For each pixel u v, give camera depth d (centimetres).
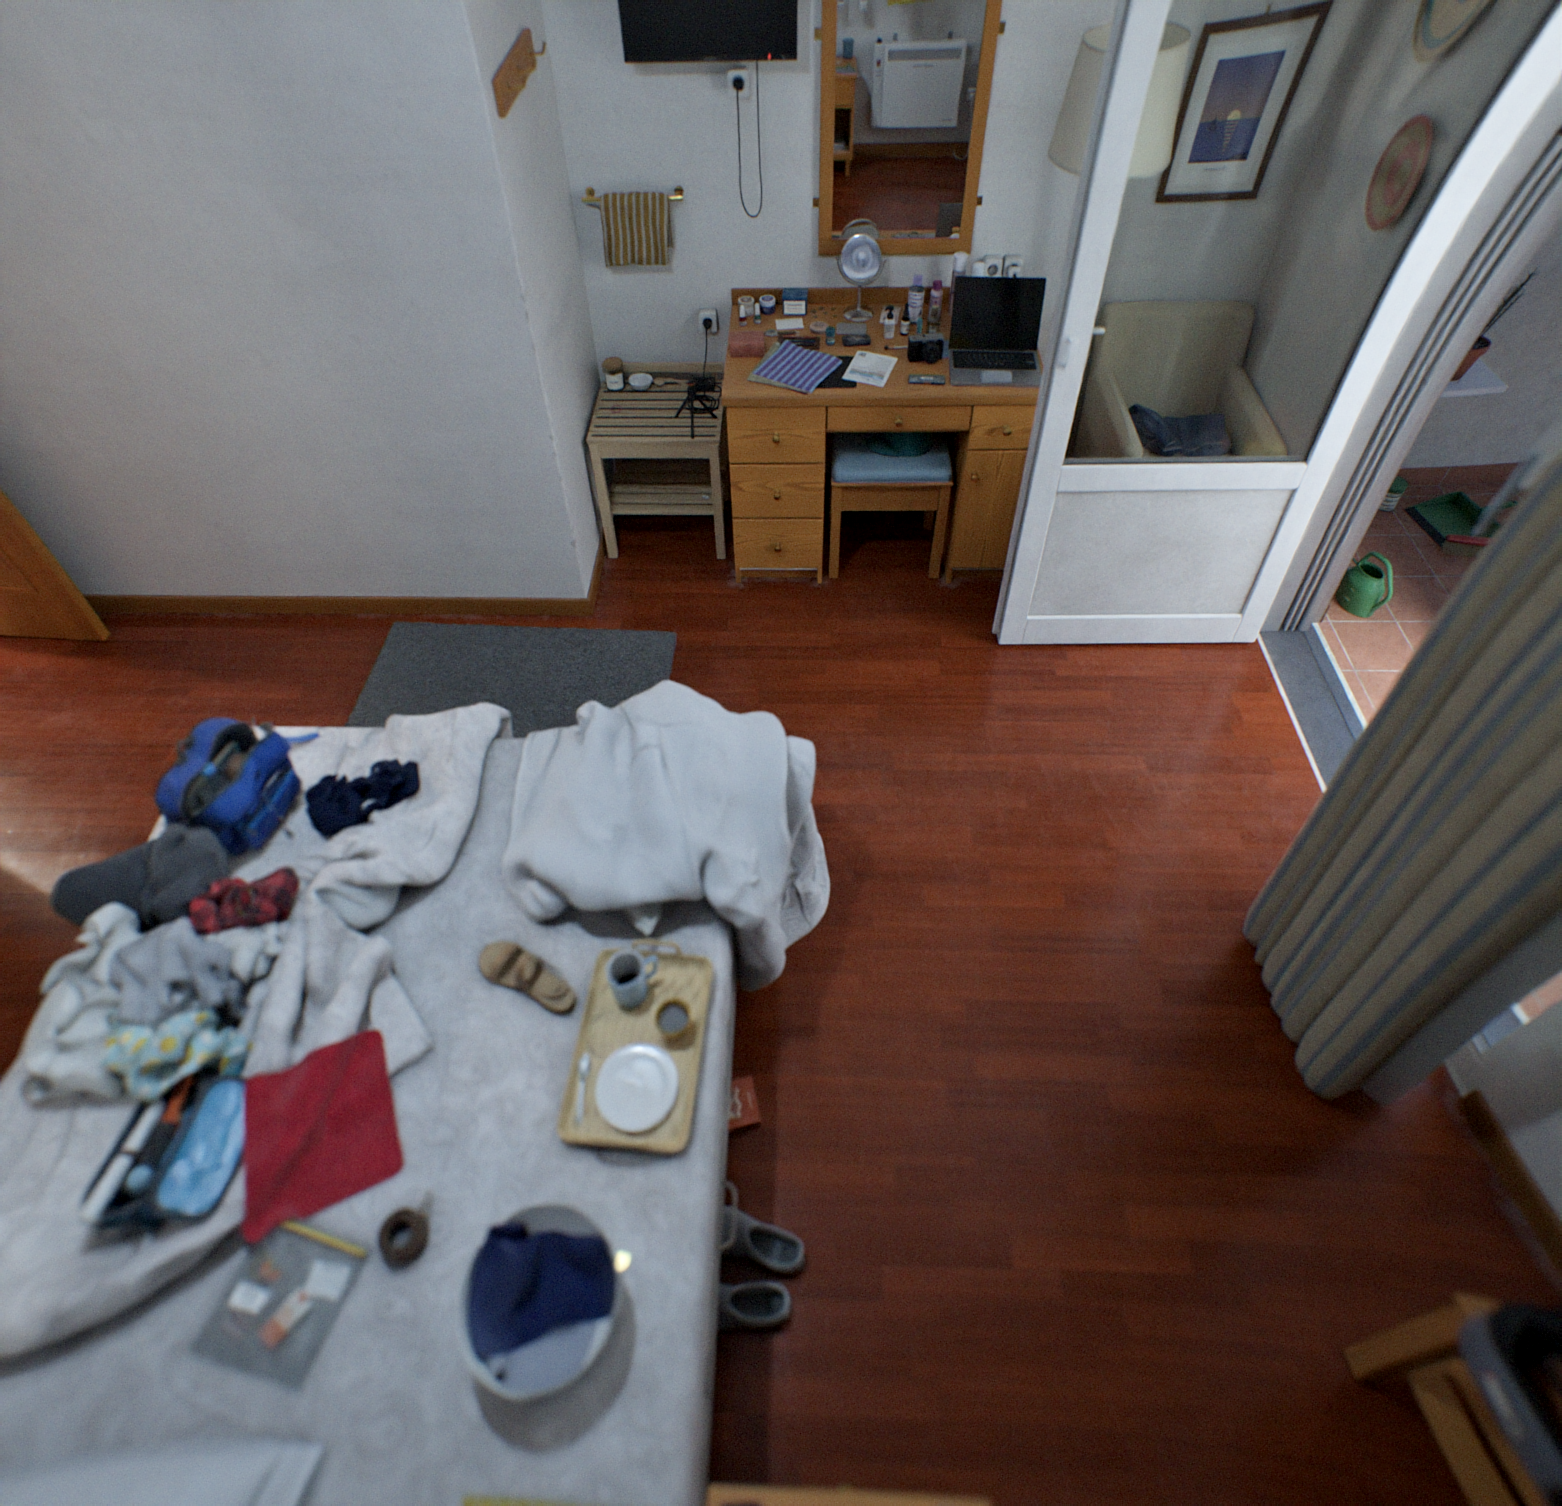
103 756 323.3
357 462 320.6
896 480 340.2
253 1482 152.4
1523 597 168.0
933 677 337.2
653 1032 201.2
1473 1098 234.7
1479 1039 238.5
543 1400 161.0
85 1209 170.1
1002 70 301.9
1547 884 166.5
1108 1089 242.7
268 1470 153.9
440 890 225.8
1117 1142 234.4
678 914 220.0
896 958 267.4
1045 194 326.6
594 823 215.9
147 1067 180.8
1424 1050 215.1
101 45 244.8
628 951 202.7
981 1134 236.4
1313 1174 228.6
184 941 195.5
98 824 305.0
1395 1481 196.0
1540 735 163.7
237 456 320.6
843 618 358.2
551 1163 185.7
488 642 351.8
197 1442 160.8
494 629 355.6
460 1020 204.9
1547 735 162.7
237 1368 166.1
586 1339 163.7
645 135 318.4
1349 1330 209.4
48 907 285.9
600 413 359.0
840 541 387.7
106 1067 188.0
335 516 336.5
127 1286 167.5
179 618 367.2
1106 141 229.9
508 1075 197.1
